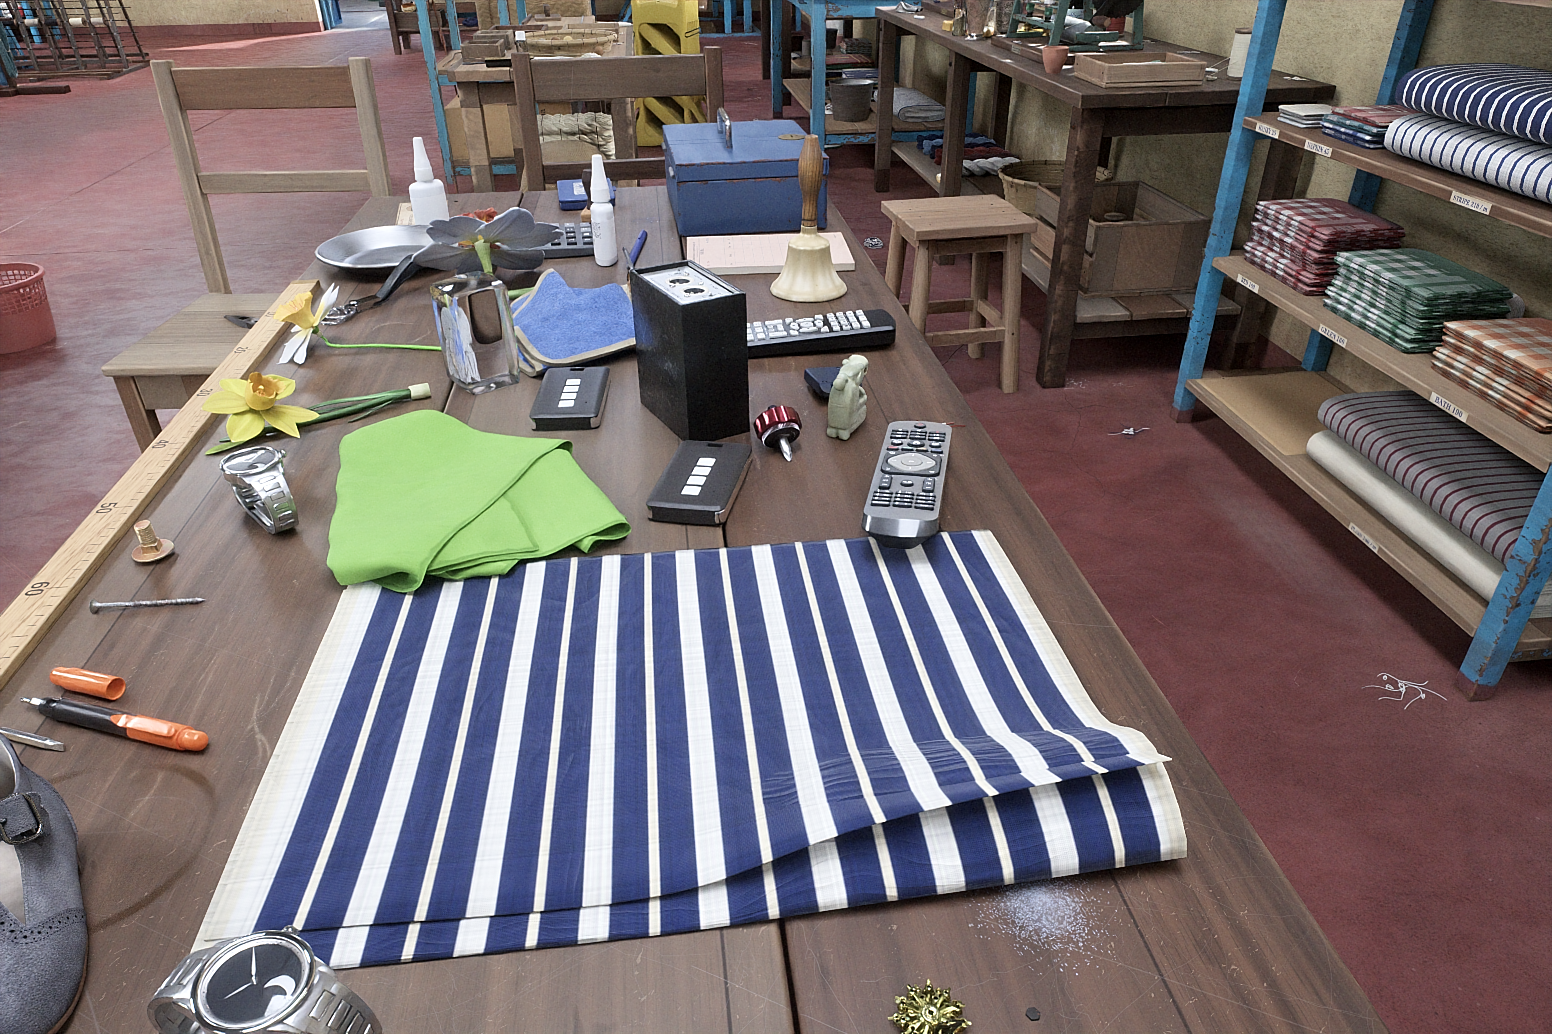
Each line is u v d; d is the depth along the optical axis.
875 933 0.412
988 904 0.423
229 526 0.690
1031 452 2.397
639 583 0.620
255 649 0.575
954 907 0.422
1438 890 1.331
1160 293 2.734
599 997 0.390
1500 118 1.532
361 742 0.504
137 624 0.597
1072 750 0.456
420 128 6.001
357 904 0.422
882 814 0.426
